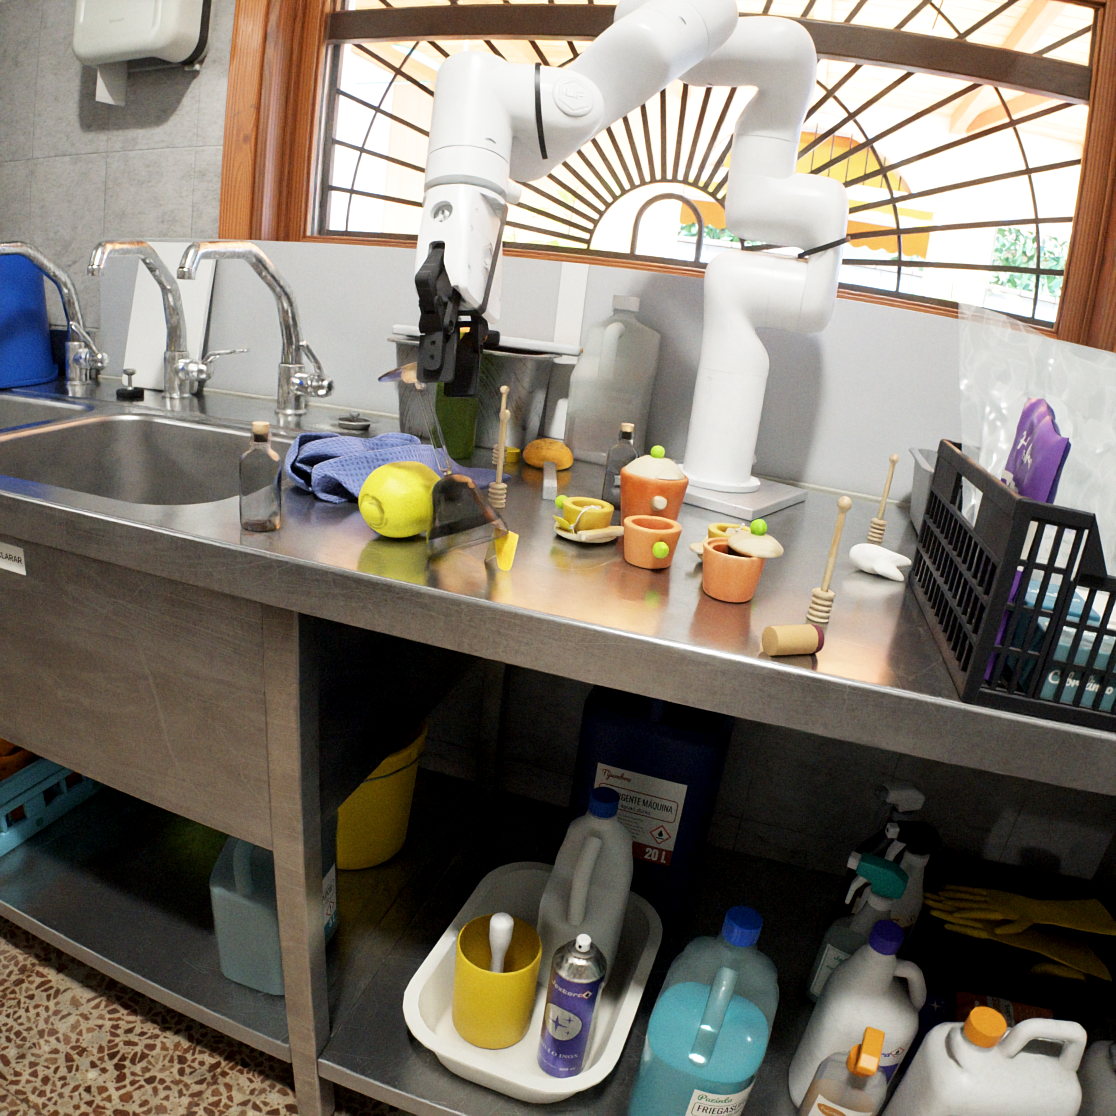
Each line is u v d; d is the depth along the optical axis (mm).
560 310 1272
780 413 1223
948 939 1184
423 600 655
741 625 651
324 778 868
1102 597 637
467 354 710
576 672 634
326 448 887
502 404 1105
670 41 724
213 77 1356
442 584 664
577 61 764
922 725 564
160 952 1044
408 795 1294
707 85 920
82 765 889
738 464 1062
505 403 1105
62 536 762
